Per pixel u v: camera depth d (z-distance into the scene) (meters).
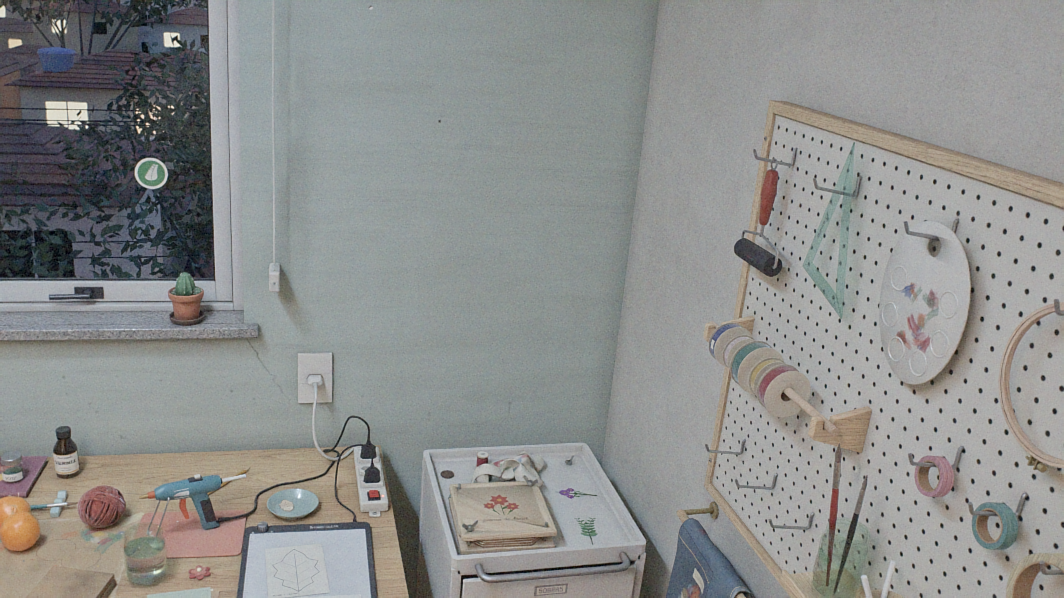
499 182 1.930
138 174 1.839
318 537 1.685
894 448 1.101
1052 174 0.889
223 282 1.948
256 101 1.750
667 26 1.838
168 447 1.952
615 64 1.902
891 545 1.105
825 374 1.250
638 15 1.877
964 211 0.982
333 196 1.852
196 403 1.934
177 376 1.902
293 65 1.744
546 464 1.983
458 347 2.040
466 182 1.912
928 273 1.004
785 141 1.351
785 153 1.351
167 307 1.920
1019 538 0.901
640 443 1.993
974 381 0.967
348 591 1.544
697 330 1.709
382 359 2.005
